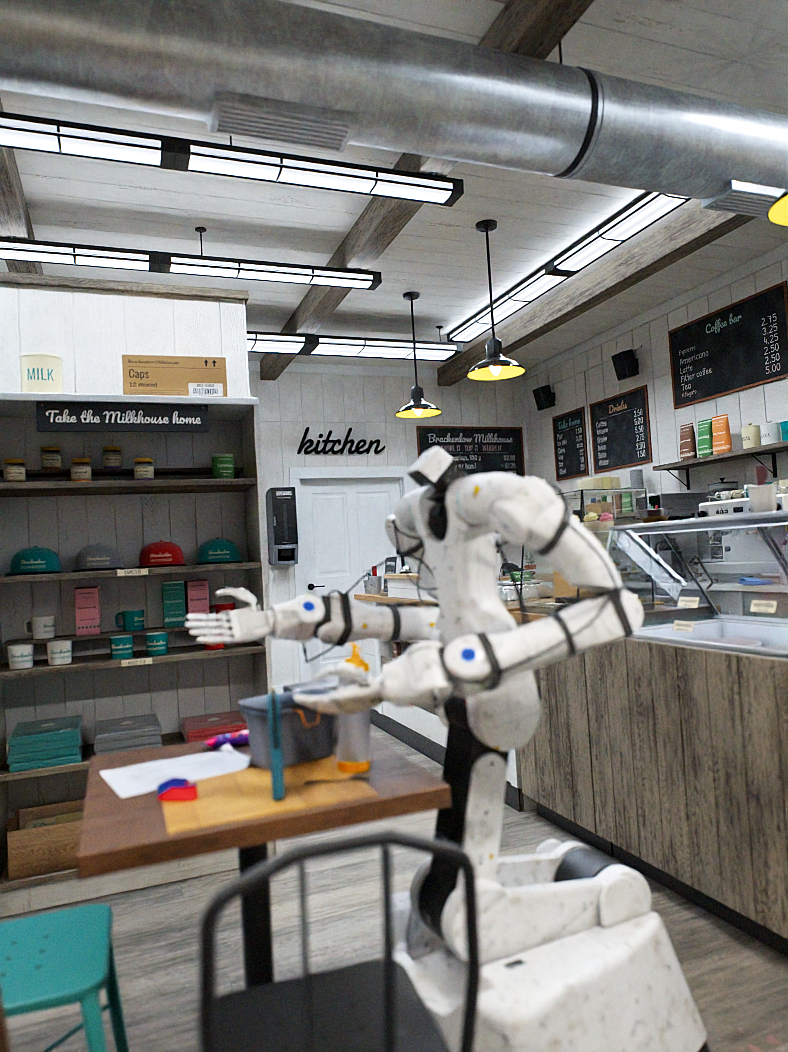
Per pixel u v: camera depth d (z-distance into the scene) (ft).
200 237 12.698
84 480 9.069
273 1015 3.885
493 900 4.771
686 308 17.472
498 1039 4.179
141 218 12.195
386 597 15.558
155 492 9.949
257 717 4.992
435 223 13.036
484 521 4.773
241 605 10.479
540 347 21.574
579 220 13.233
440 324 18.839
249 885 2.867
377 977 4.181
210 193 11.507
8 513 9.464
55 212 11.818
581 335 20.572
